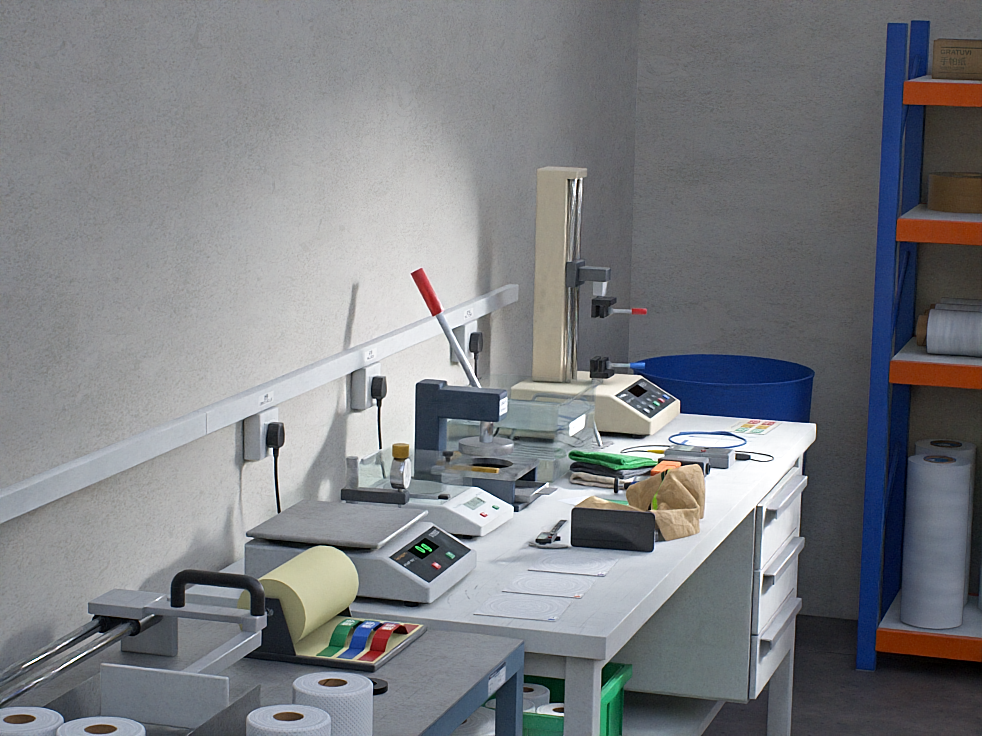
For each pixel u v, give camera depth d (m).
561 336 5.637
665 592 4.274
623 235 6.937
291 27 4.410
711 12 6.868
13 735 2.941
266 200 4.353
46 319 3.572
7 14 3.395
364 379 4.833
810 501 7.002
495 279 5.752
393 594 4.018
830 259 6.875
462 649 3.783
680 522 4.561
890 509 6.873
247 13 4.211
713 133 6.920
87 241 3.682
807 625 6.943
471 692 3.587
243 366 4.305
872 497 6.415
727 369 6.893
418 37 5.092
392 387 5.090
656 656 5.396
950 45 6.375
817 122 6.826
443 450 4.878
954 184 6.468
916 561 6.472
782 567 5.421
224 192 4.169
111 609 3.601
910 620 6.507
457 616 3.975
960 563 6.472
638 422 5.503
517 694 3.832
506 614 3.985
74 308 3.656
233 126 4.187
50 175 3.552
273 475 4.479
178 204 3.991
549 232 5.606
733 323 6.989
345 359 4.730
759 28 6.834
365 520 4.183
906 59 6.247
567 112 6.265
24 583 3.564
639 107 6.974
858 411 6.918
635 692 5.657
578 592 4.137
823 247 6.876
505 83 5.718
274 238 4.403
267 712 3.120
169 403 4.012
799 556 7.037
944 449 6.636
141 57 3.818
